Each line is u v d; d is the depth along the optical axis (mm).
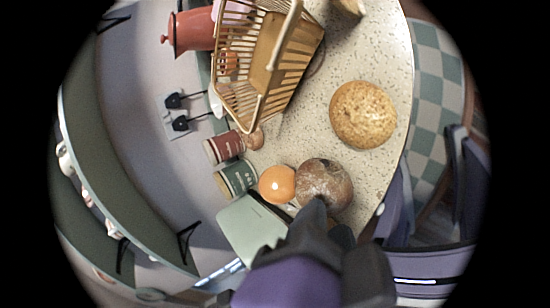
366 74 86
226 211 418
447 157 270
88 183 72
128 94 185
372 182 133
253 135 270
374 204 139
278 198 213
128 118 211
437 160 350
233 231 340
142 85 207
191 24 124
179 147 356
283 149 254
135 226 186
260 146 298
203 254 547
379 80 78
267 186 216
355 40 71
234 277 1107
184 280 492
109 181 147
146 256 318
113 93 144
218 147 325
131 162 252
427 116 341
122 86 159
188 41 157
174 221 403
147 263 320
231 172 379
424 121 372
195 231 482
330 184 145
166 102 260
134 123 230
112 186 154
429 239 406
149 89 228
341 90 98
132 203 220
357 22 55
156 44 172
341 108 101
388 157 105
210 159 317
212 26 149
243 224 357
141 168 281
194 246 496
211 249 575
